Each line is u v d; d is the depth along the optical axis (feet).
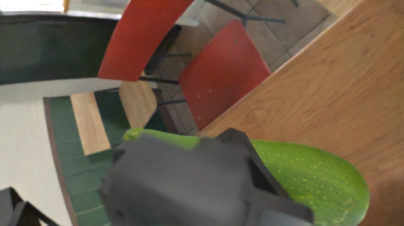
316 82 0.783
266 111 0.988
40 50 3.346
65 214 3.200
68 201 3.301
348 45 0.656
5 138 3.122
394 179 0.563
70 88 4.520
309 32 2.807
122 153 0.178
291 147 0.344
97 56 4.367
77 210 3.343
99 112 4.651
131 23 1.814
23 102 3.665
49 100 4.036
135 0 1.561
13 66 3.246
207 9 4.277
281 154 0.335
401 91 0.527
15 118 3.417
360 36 0.613
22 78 3.659
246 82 2.151
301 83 0.834
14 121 3.379
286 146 0.351
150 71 5.961
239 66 2.186
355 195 0.246
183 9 1.790
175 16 1.866
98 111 4.317
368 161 0.648
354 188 0.251
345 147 0.719
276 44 3.266
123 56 2.216
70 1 2.603
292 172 0.299
